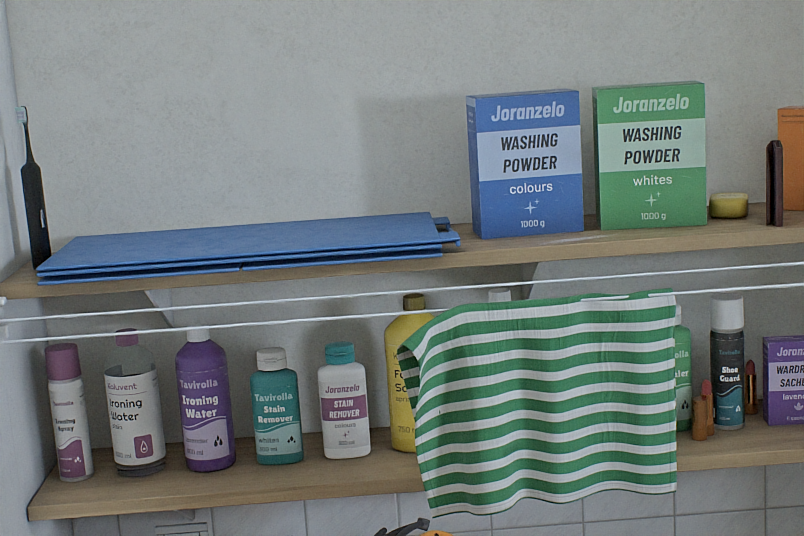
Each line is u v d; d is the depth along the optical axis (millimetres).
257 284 1862
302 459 1791
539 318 1388
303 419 1909
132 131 1808
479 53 1803
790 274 1889
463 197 1846
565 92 1677
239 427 1907
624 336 1402
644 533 1965
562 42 1804
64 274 1589
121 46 1782
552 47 1805
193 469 1767
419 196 1843
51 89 1791
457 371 1404
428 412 1414
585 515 1955
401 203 1844
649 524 1962
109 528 1930
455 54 1802
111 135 1808
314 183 1834
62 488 1740
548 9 1794
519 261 1634
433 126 1823
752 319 1902
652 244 1636
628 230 1701
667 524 1963
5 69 1738
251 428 1909
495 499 1402
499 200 1696
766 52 1818
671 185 1693
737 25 1808
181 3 1773
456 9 1789
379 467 1739
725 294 1791
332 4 1781
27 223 1690
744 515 1965
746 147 1846
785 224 1668
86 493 1715
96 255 1649
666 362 1412
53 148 1809
